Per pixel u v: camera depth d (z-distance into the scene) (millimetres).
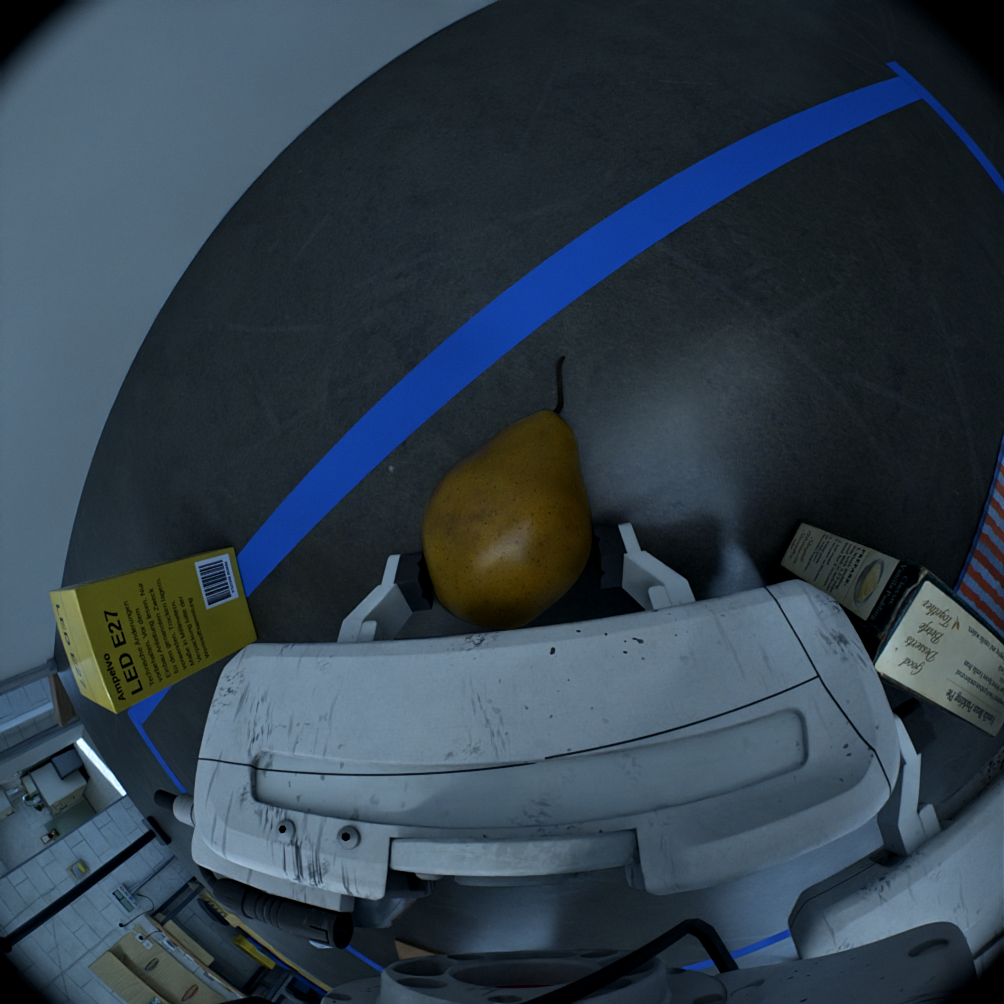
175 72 83
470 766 83
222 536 232
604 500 173
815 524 150
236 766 83
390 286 184
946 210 94
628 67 134
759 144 127
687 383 159
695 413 159
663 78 131
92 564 302
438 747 85
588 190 155
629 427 167
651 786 71
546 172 158
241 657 114
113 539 279
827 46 86
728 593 164
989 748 114
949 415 121
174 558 230
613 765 77
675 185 144
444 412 186
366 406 195
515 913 221
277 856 64
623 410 167
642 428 166
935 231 102
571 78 144
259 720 95
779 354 146
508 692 94
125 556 275
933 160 86
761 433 153
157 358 236
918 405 127
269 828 70
